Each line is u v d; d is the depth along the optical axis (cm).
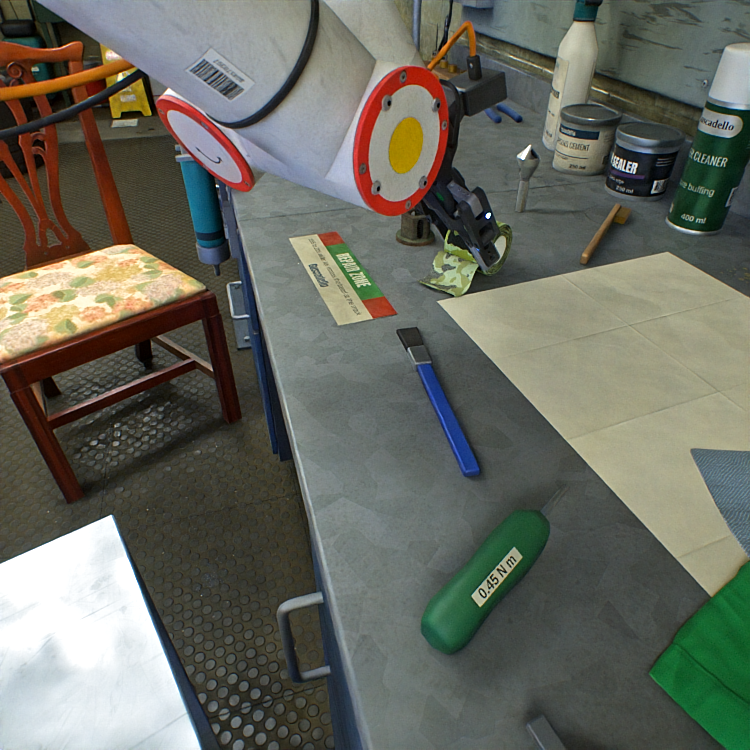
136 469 158.1
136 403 180.0
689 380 46.5
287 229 69.6
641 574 32.6
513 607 31.0
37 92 26.1
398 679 28.1
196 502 149.1
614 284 58.9
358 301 56.0
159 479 155.3
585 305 55.6
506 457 39.8
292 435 41.5
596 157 82.9
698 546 34.0
